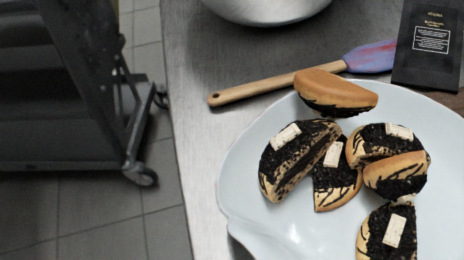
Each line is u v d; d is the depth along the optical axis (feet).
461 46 1.694
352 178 1.248
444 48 1.690
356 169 1.282
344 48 1.775
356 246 1.151
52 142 3.754
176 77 1.571
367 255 1.109
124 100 4.746
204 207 1.250
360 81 1.443
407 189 1.113
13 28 3.528
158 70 5.672
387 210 1.183
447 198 1.329
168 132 5.033
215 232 1.205
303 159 1.199
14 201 4.153
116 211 4.291
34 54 2.931
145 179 4.412
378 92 1.455
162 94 5.027
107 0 3.746
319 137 1.215
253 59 1.676
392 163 1.080
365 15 1.939
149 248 4.096
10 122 3.463
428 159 1.345
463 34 1.713
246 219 1.127
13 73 3.814
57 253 3.895
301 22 1.857
